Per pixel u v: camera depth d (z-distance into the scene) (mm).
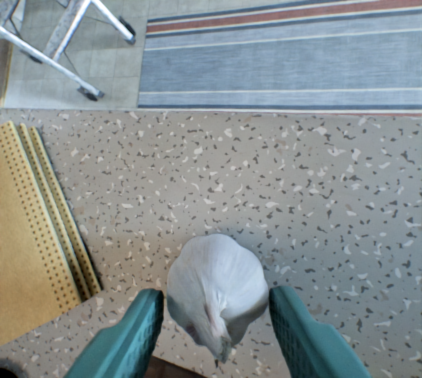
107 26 1264
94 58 1272
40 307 119
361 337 98
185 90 1110
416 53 869
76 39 1316
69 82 1307
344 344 57
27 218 125
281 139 112
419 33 871
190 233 121
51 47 973
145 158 131
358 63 919
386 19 904
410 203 97
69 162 145
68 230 135
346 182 104
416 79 863
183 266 86
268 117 115
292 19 1000
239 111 1032
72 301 115
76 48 1311
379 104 889
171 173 126
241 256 86
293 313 71
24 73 1405
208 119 123
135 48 1206
